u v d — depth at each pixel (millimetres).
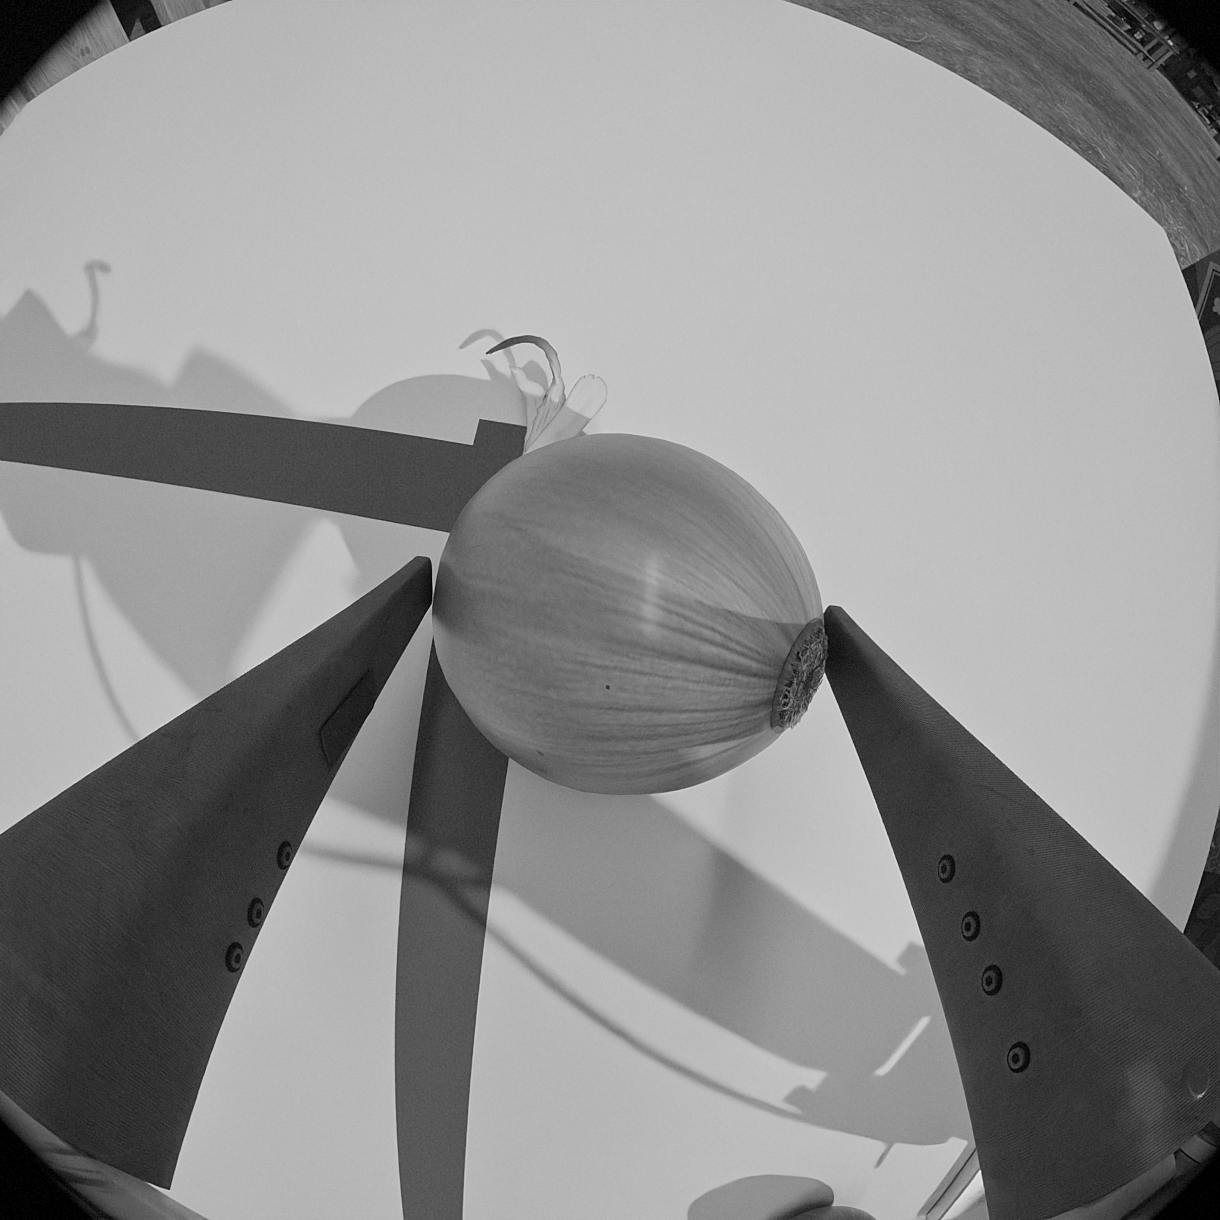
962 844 58
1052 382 196
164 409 150
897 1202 166
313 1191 134
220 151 155
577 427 152
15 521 138
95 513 145
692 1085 159
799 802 170
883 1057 169
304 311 159
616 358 170
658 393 171
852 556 176
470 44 173
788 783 169
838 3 1190
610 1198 151
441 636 107
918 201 194
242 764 51
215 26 155
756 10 196
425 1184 142
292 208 159
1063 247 208
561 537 91
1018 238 202
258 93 159
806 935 168
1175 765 198
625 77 180
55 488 142
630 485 95
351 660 78
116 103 144
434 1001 151
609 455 100
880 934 171
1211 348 649
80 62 267
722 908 165
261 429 155
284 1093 139
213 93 155
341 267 161
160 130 150
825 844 170
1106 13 1843
